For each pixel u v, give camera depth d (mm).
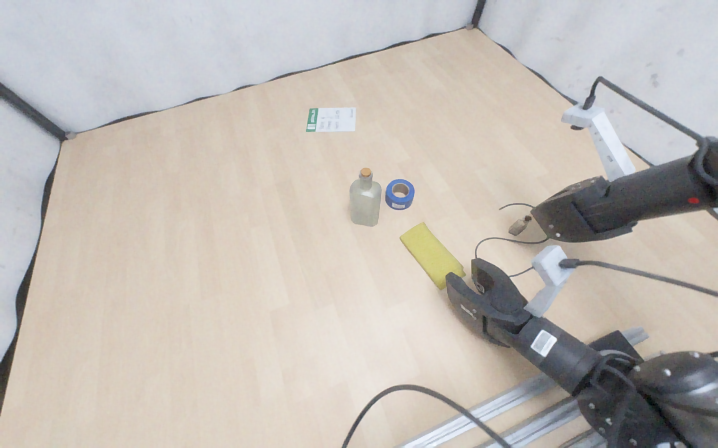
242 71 870
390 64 932
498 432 429
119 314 550
